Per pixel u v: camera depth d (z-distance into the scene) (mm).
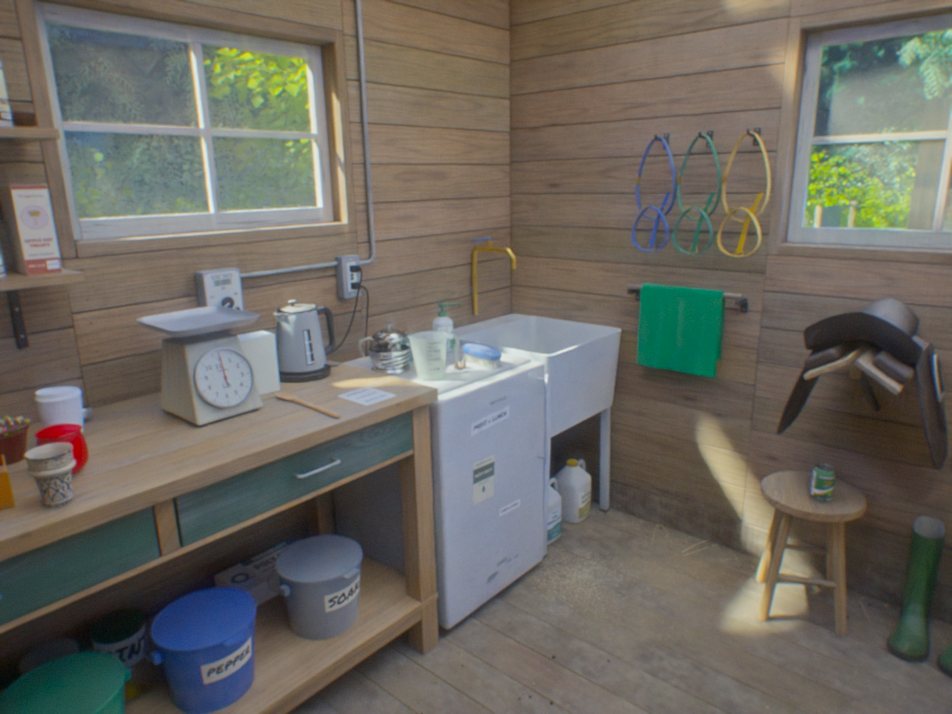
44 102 1639
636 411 2878
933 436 1883
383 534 2324
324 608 1899
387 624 1996
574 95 2758
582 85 2725
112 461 1477
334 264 2356
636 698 1954
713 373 2522
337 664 1854
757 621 2279
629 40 2556
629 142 2642
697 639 2197
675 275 2632
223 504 1507
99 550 1313
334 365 2065
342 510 2465
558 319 3047
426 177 2656
